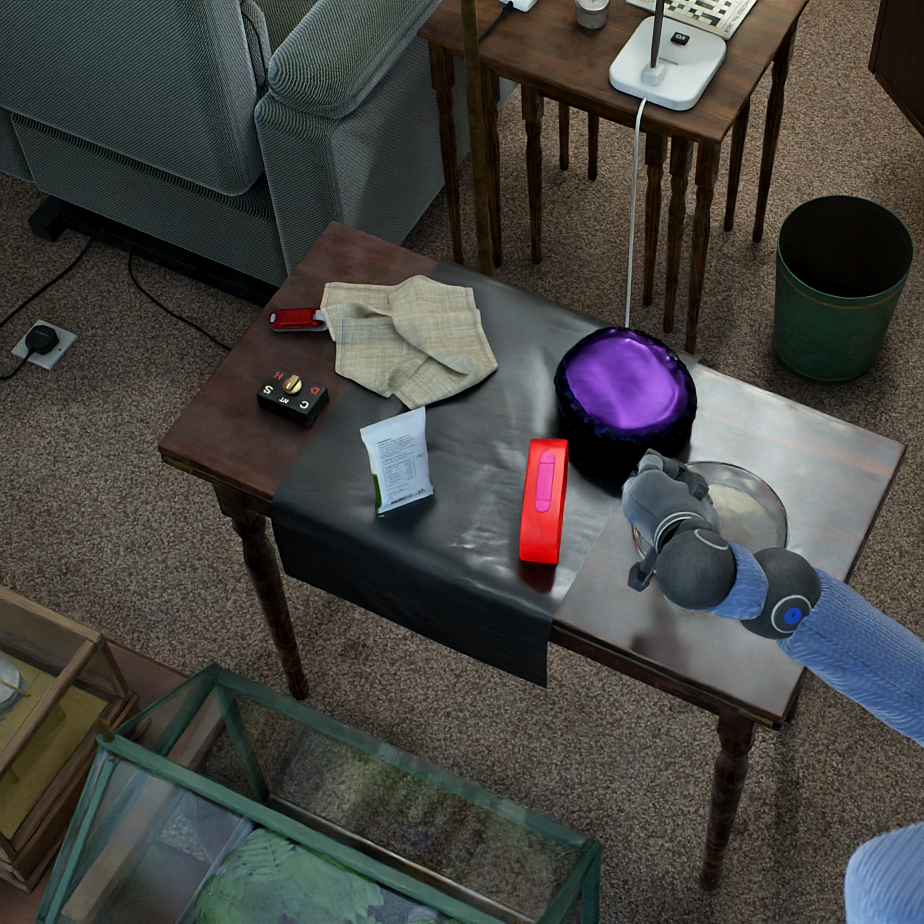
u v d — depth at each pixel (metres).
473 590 1.958
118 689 1.753
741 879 2.527
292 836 1.400
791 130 3.436
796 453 2.079
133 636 2.726
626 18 2.729
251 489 2.029
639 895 2.507
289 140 2.654
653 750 2.642
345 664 2.710
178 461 2.067
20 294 3.123
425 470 1.949
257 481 2.029
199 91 2.575
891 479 2.063
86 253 3.185
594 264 3.212
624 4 2.748
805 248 3.037
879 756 2.649
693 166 3.369
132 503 2.871
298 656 2.567
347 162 2.735
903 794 2.614
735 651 1.919
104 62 2.625
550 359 2.149
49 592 2.767
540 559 1.938
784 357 3.061
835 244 3.048
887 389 3.064
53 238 3.188
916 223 3.300
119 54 2.590
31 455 2.920
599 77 2.648
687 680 1.904
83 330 3.080
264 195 2.883
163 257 3.134
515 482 2.040
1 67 2.766
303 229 2.832
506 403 2.107
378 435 1.865
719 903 2.504
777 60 2.864
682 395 2.035
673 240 2.900
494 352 2.152
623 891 2.510
